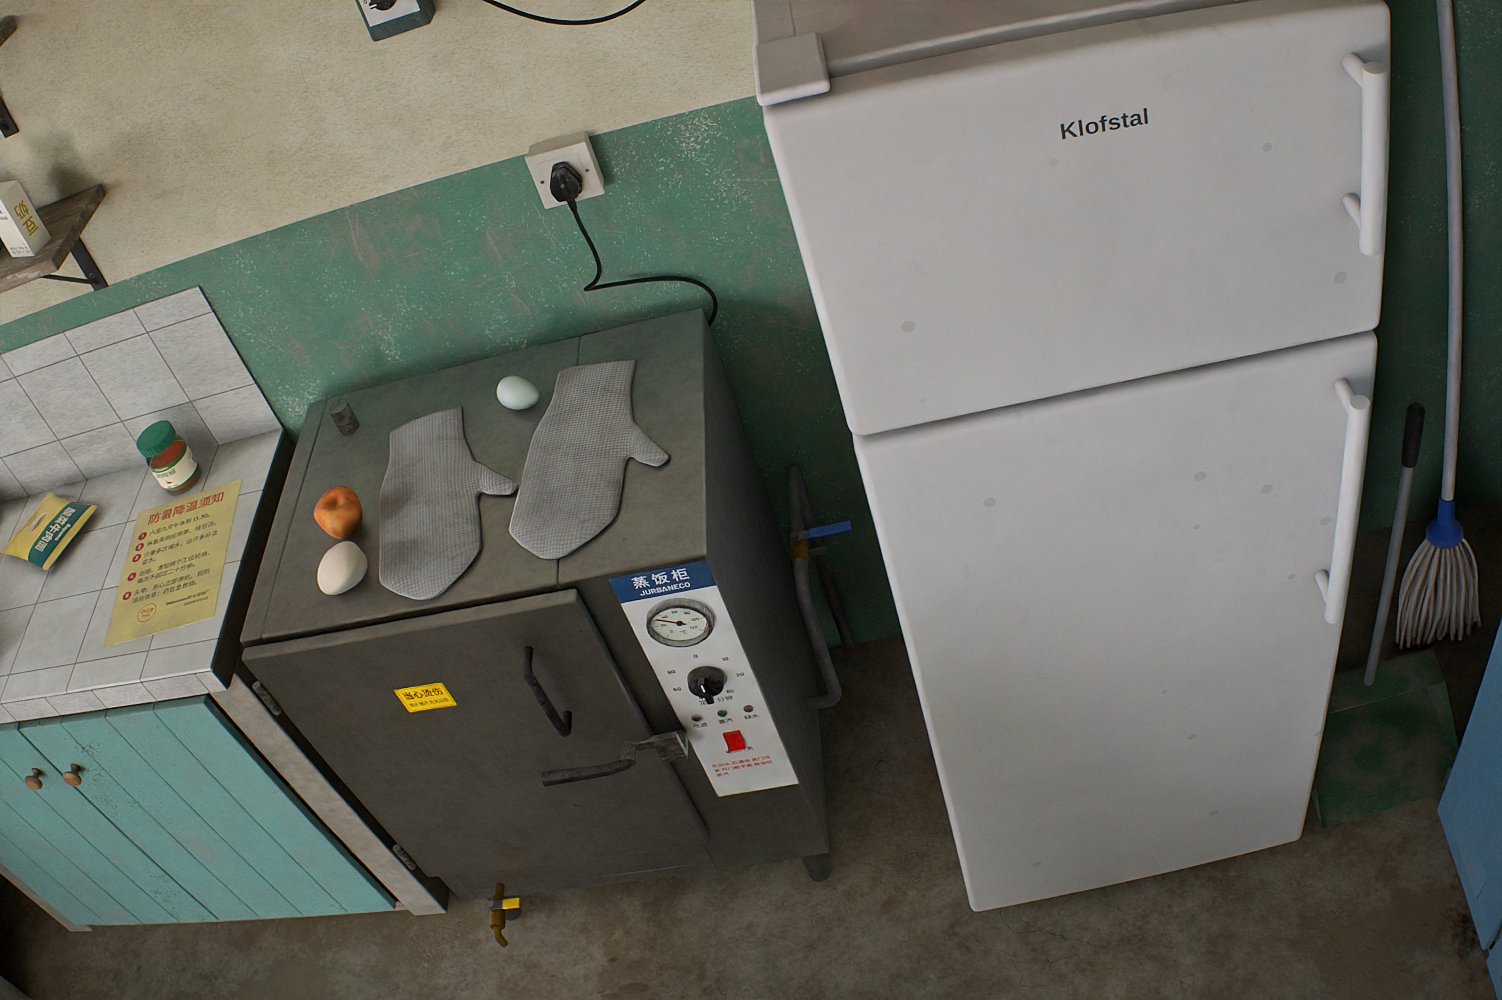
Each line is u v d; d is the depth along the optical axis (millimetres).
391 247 1821
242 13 1550
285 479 2017
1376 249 1028
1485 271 1875
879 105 1005
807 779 1926
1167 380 1216
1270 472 1297
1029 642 1473
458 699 1657
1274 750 1670
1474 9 1552
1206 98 998
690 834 1899
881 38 1057
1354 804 1916
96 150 1672
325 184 1742
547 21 1538
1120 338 1172
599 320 1925
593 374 1799
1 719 1774
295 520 1760
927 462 1273
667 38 1615
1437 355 1999
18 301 1843
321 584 1607
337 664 1605
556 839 1905
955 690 1531
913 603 1418
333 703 1663
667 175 1758
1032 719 1580
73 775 1859
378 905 2179
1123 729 1607
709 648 1634
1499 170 1740
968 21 1044
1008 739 1608
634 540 1560
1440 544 1959
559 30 1601
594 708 1674
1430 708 1990
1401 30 1586
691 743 1777
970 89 996
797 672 2051
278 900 2179
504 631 1563
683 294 1897
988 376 1200
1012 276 1122
